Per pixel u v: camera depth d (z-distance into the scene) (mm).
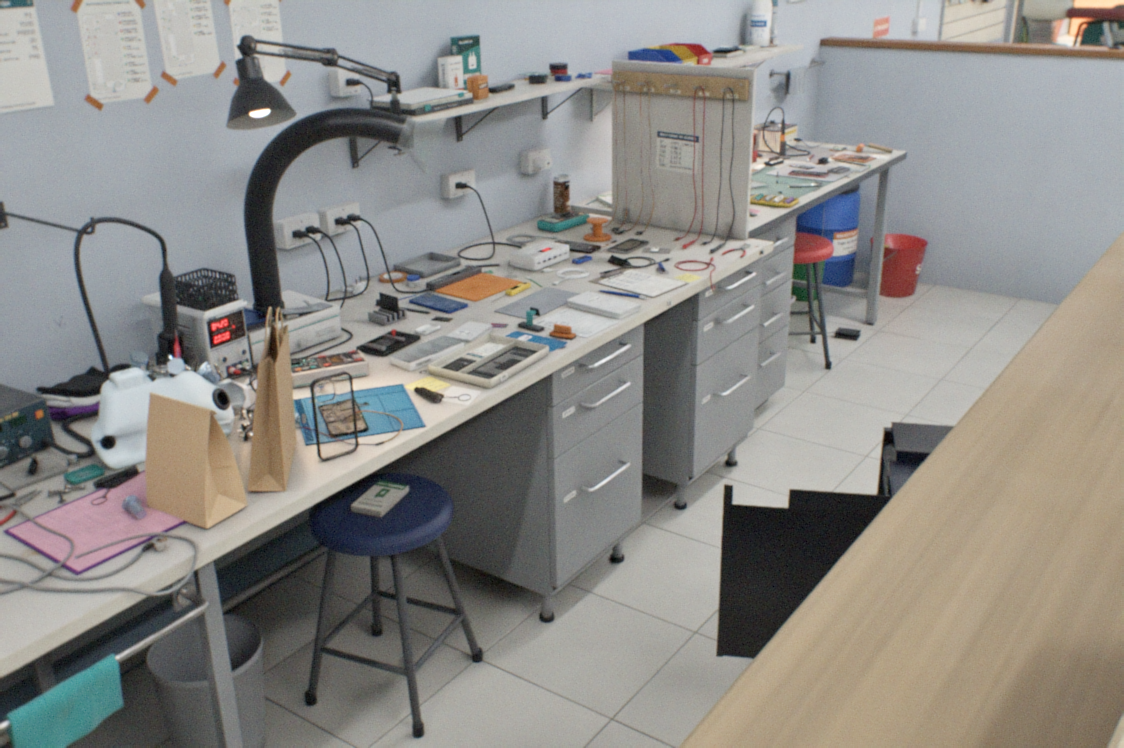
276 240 2842
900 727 121
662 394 3315
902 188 5405
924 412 4079
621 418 2905
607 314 2802
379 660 2771
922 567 150
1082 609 140
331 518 2443
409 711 2590
